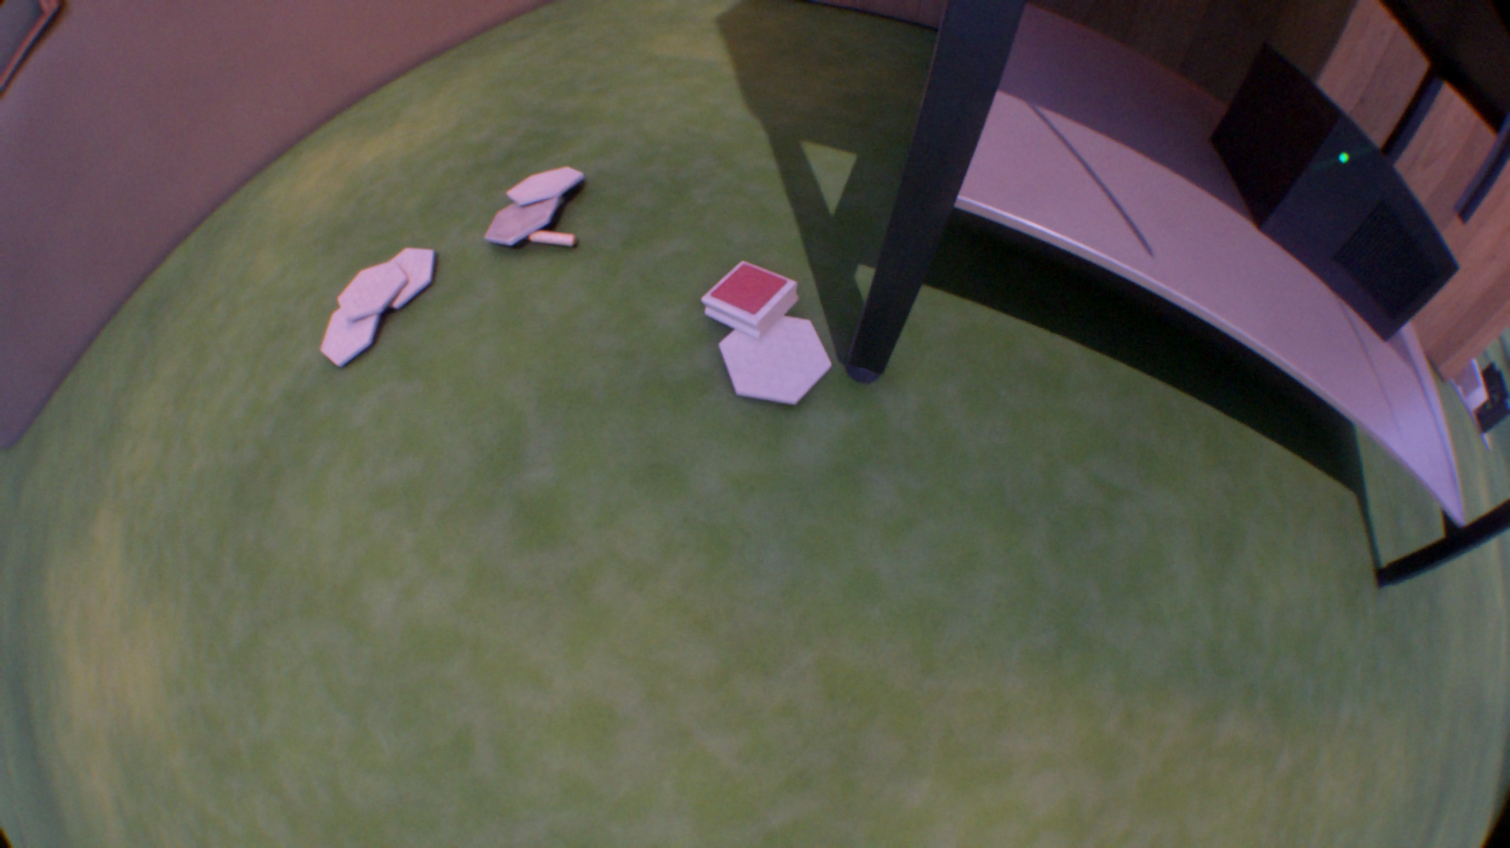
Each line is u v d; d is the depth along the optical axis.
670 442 0.508
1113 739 0.356
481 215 0.676
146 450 0.483
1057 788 0.341
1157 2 0.661
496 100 0.861
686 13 1.064
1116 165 0.388
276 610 0.401
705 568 0.452
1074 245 0.327
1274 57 0.278
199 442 0.495
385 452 0.498
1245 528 0.449
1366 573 0.384
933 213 0.320
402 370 0.549
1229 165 0.429
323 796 0.308
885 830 0.338
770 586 0.445
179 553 0.411
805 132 0.762
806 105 0.807
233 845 0.231
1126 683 0.383
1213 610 0.406
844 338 0.567
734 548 0.461
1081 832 0.313
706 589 0.443
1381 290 0.278
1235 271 0.331
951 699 0.393
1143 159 0.404
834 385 0.539
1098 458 0.500
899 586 0.443
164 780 0.234
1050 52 0.532
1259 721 0.328
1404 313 0.260
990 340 0.570
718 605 0.437
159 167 0.576
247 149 0.792
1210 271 0.326
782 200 0.675
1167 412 0.528
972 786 0.352
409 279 0.600
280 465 0.485
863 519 0.473
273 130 0.823
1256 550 0.434
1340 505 0.448
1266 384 0.555
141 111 0.421
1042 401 0.533
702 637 0.423
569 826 0.336
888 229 0.350
